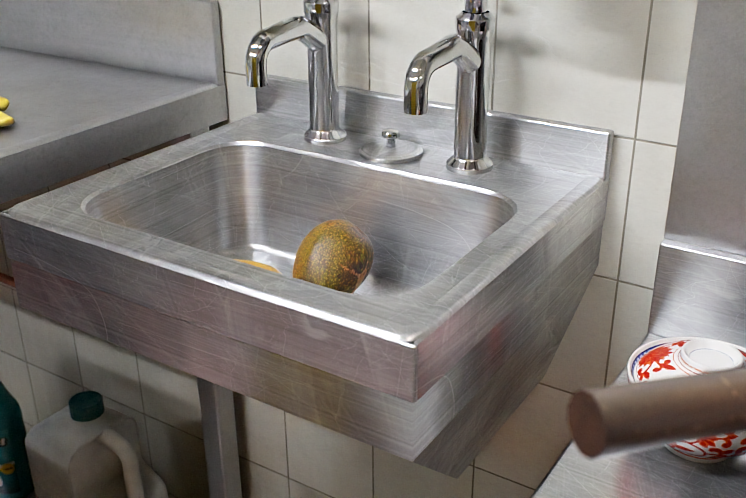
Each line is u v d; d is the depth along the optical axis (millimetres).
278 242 1011
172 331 736
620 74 841
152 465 1536
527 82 896
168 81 1123
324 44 935
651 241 885
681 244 858
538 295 786
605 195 882
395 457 1198
